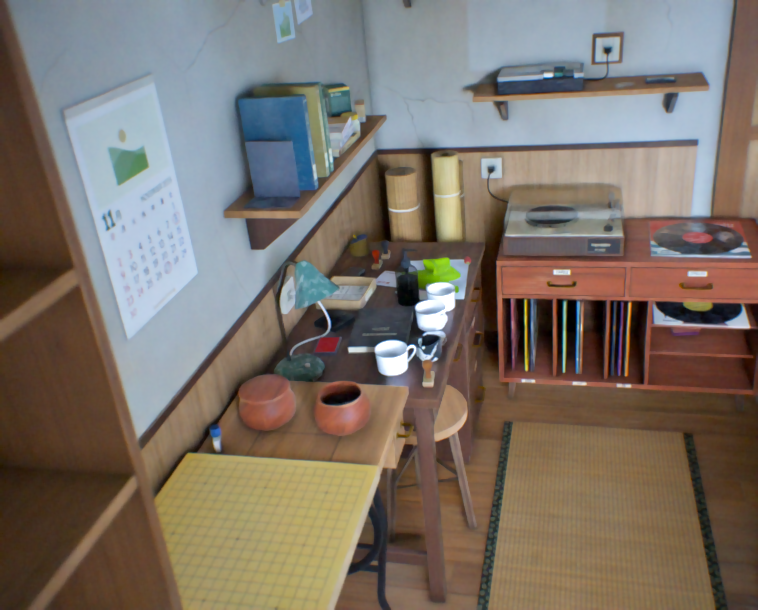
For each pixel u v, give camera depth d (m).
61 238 0.837
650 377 2.970
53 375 0.929
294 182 1.896
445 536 2.484
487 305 3.455
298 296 1.892
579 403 3.060
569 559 2.355
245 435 1.761
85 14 1.356
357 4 2.932
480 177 3.194
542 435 2.892
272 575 1.343
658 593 2.223
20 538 0.893
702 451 2.750
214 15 1.814
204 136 1.772
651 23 2.807
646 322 2.841
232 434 1.770
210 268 1.811
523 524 2.497
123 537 1.034
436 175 2.852
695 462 2.695
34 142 0.790
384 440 1.699
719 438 2.806
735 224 2.913
